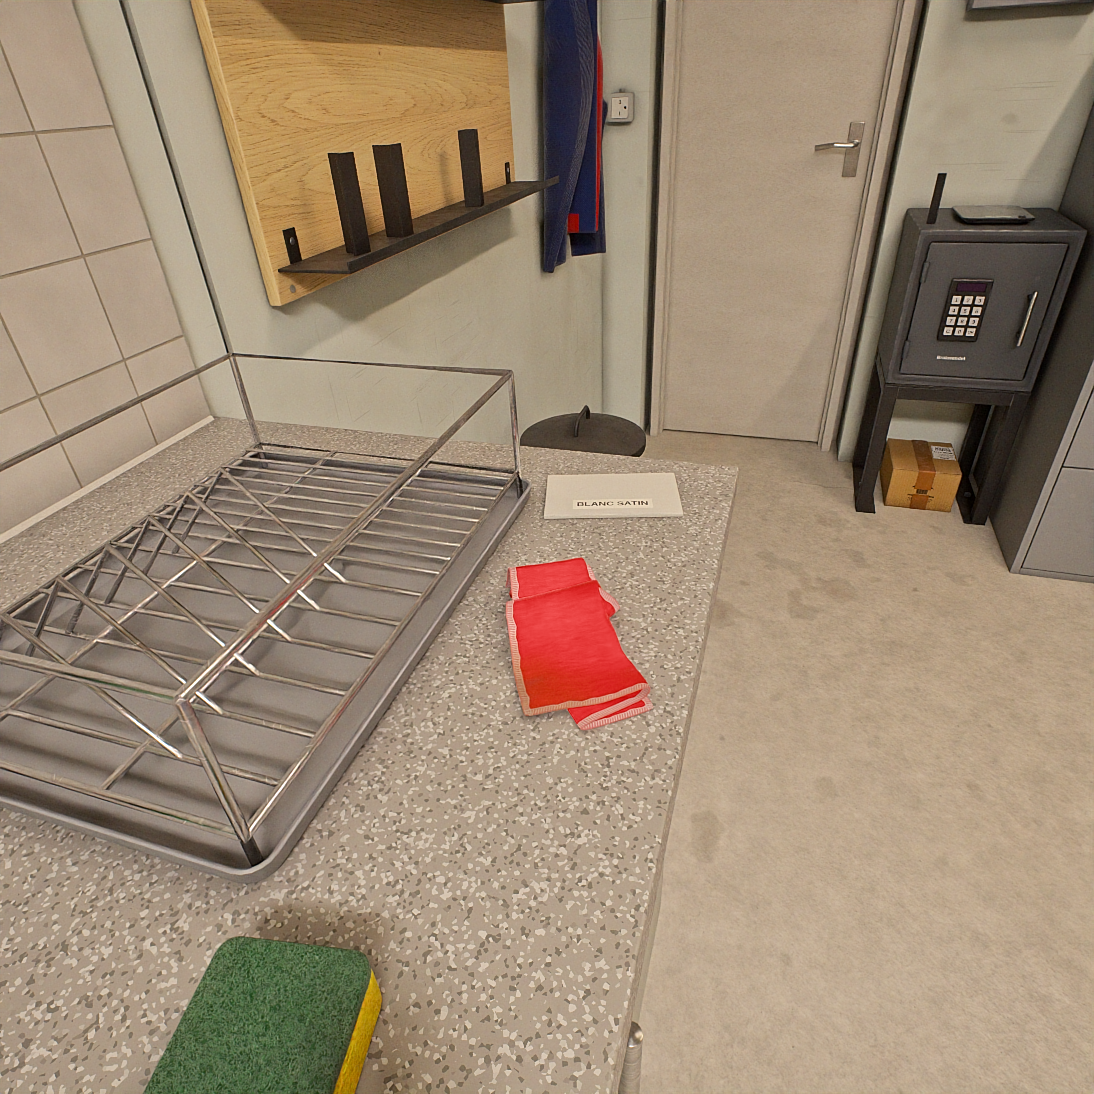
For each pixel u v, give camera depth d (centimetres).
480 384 160.3
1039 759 146.6
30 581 56.6
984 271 184.5
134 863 35.1
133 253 70.9
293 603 47.2
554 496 63.3
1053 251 177.7
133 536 58.3
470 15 128.7
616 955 30.3
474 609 50.9
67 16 61.6
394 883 33.6
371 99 103.4
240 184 83.4
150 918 32.7
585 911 32.0
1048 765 145.3
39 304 62.6
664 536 57.7
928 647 176.2
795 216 234.6
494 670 45.5
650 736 40.3
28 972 30.9
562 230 180.9
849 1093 100.5
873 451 218.8
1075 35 181.2
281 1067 24.6
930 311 193.3
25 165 60.0
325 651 47.3
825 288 243.6
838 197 227.9
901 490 228.9
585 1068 26.9
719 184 236.3
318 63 91.5
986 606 188.3
